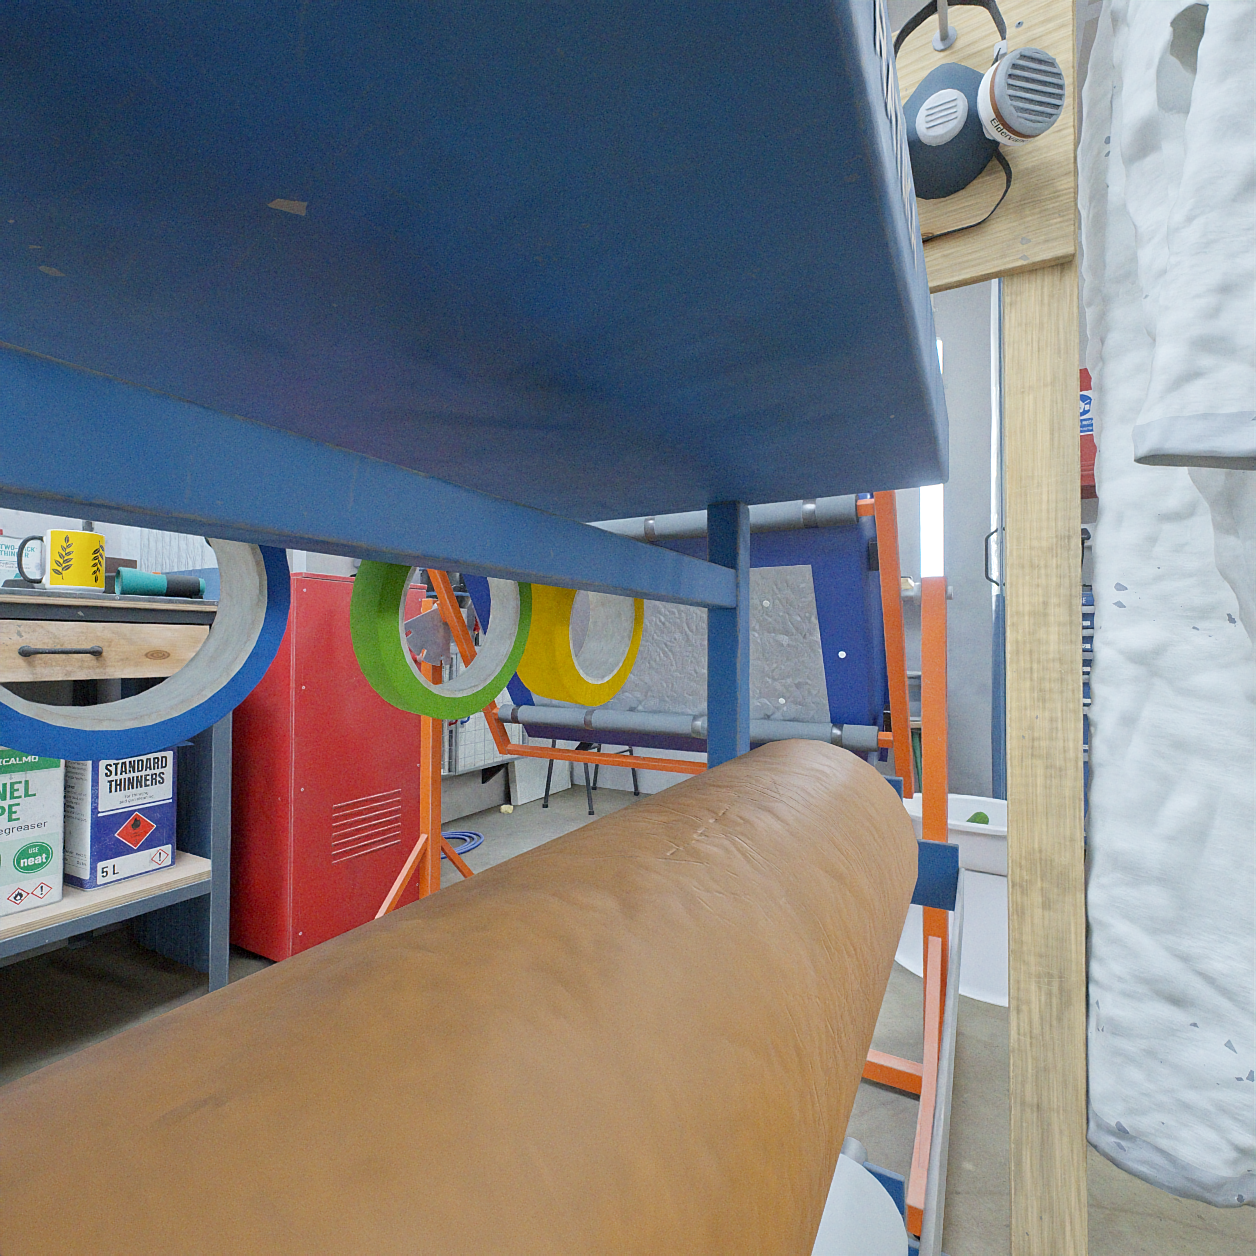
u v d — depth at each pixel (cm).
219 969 139.8
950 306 282.2
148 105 13.7
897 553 112.4
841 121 14.0
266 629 22.5
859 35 12.3
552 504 52.2
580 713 166.9
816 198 16.5
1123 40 70.8
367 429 34.2
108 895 124.2
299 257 19.0
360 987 10.1
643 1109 10.0
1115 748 67.8
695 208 16.8
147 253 18.9
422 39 12.2
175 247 18.6
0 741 16.7
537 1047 9.9
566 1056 10.0
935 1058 100.1
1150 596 66.9
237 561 22.4
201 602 135.1
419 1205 7.3
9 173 15.7
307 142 14.7
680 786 25.5
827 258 19.0
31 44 12.3
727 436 35.1
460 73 12.9
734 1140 11.0
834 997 16.7
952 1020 26.6
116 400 14.2
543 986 11.0
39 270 19.7
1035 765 71.5
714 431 34.3
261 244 18.4
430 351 25.1
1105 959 67.2
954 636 279.2
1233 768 62.4
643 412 31.6
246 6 11.5
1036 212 70.7
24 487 12.9
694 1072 11.3
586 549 31.1
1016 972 72.0
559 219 17.3
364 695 173.1
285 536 17.8
